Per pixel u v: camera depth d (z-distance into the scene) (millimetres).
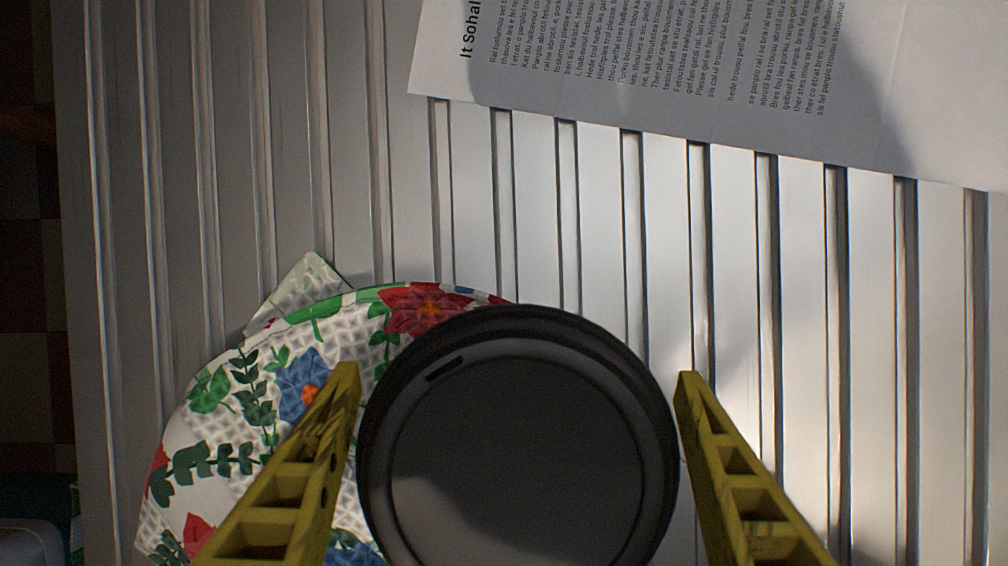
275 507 125
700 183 347
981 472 328
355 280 360
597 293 344
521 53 343
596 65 339
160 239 383
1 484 1192
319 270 359
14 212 1253
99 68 383
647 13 334
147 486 364
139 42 370
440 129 363
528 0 341
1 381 1273
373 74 362
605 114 339
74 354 384
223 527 113
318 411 136
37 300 1255
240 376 358
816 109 326
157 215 381
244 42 362
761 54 328
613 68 338
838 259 338
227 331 371
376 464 132
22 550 944
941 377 325
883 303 327
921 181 322
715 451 130
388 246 369
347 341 352
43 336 1256
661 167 337
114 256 378
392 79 353
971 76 316
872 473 331
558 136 353
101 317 381
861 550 333
